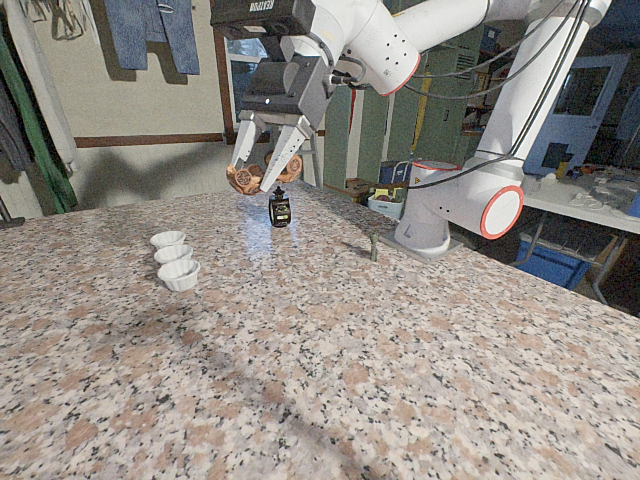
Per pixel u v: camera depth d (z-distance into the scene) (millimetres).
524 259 1796
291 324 498
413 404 372
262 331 481
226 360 425
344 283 617
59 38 1423
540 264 1874
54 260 664
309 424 344
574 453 325
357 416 355
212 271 643
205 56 1821
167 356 428
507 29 3696
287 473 298
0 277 596
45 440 319
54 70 1453
